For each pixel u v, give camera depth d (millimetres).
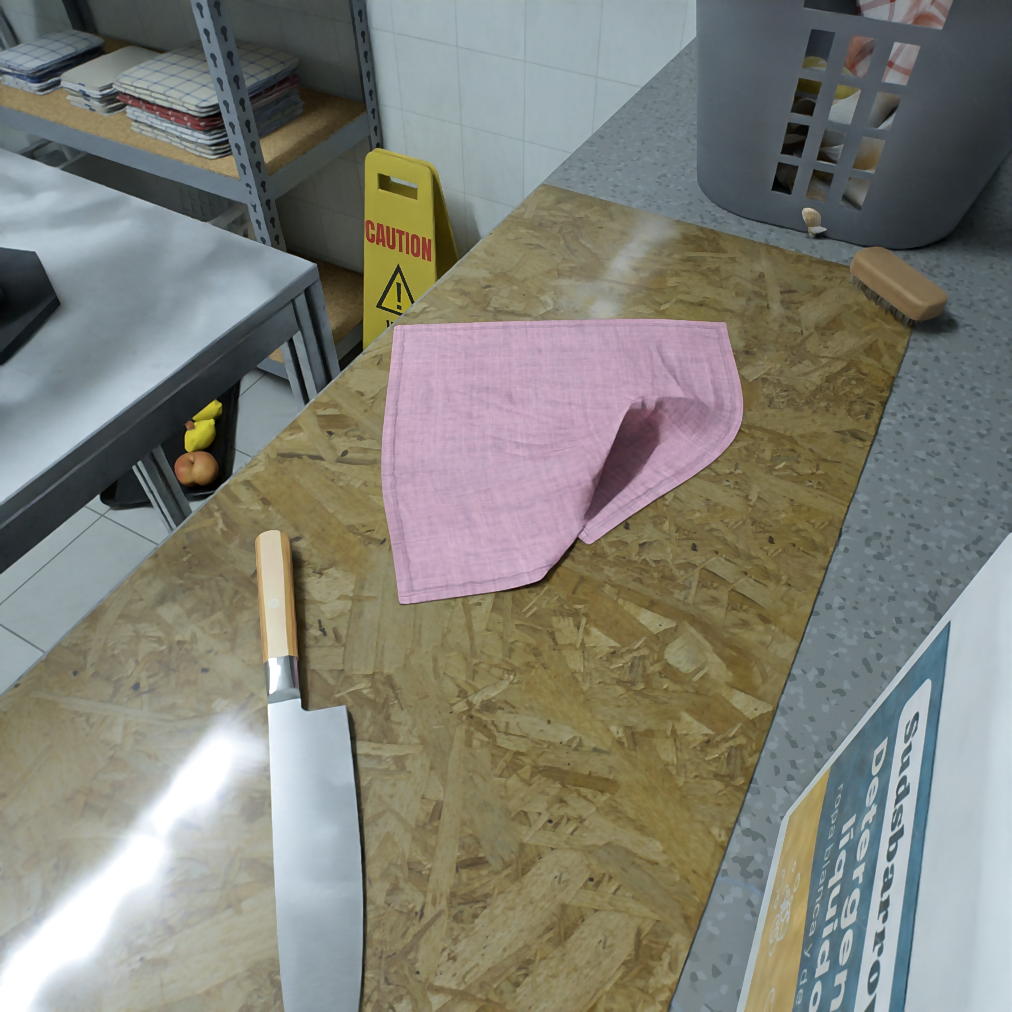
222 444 1867
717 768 446
